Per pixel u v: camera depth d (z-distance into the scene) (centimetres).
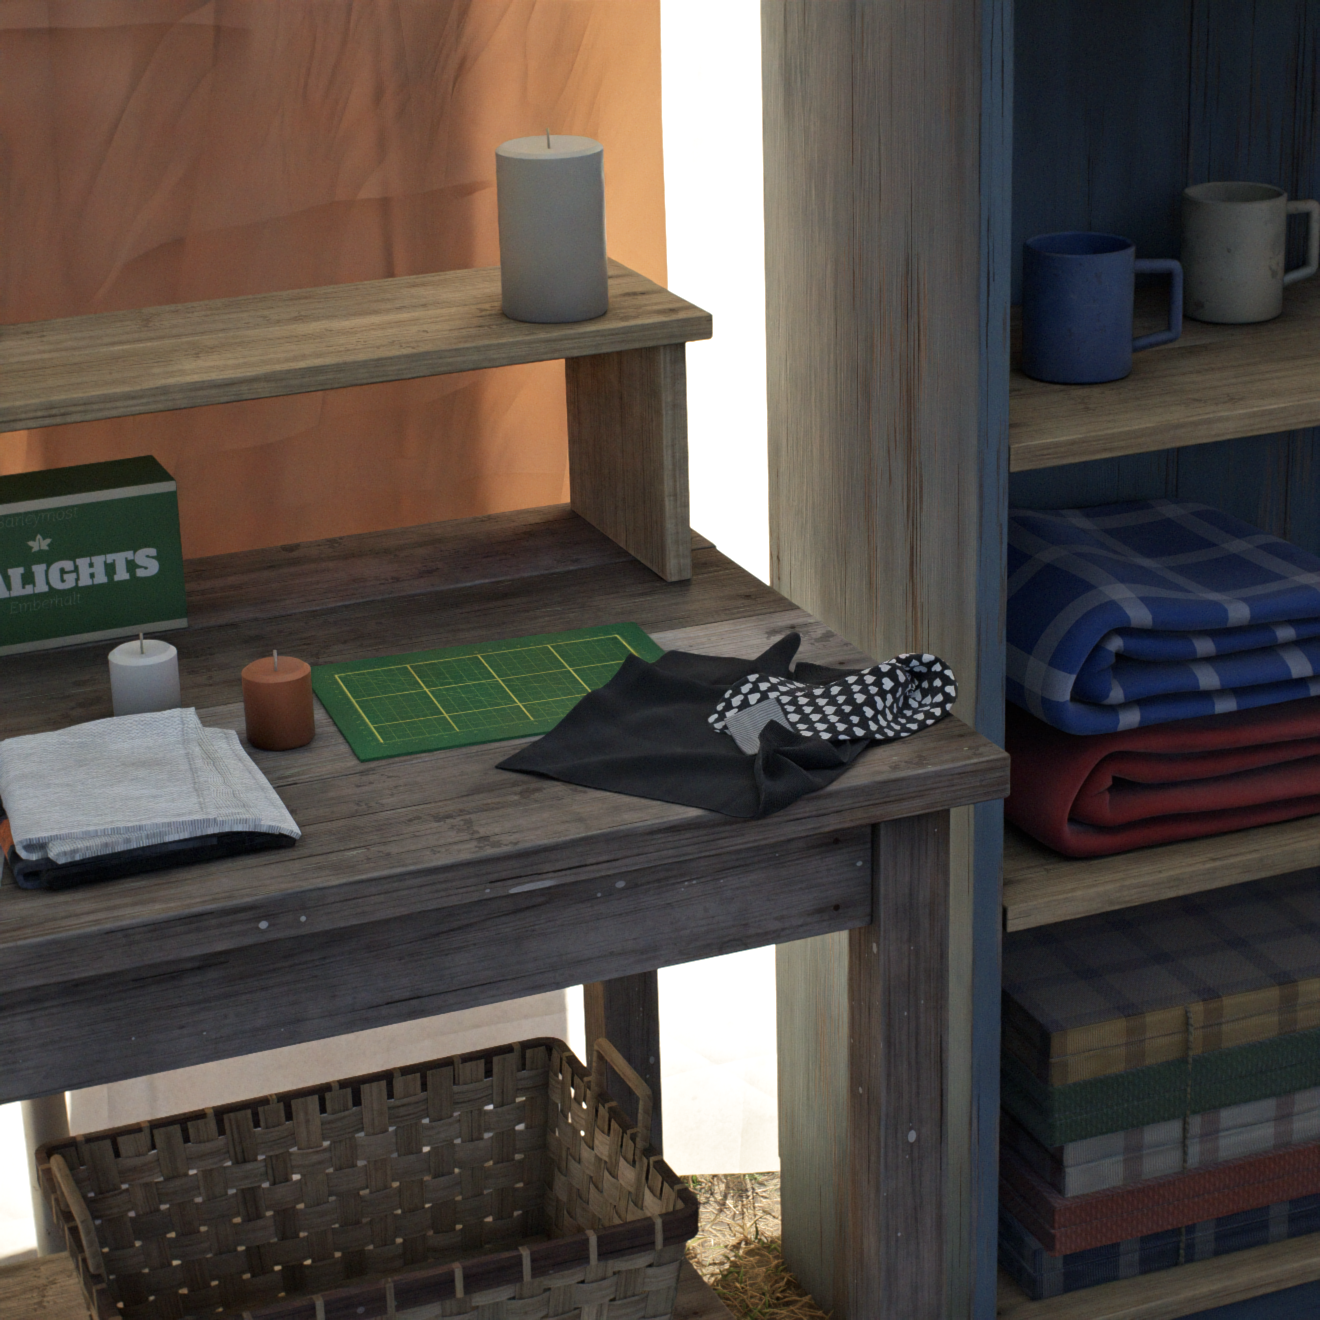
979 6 204.3
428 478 246.1
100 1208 225.1
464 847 179.9
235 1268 229.9
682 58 248.2
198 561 231.1
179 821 177.2
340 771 191.5
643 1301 214.8
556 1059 235.6
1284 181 260.4
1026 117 248.9
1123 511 256.6
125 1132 224.9
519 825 182.7
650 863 183.5
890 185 221.0
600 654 209.3
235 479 240.9
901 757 191.1
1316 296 253.8
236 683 206.7
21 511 209.8
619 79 243.1
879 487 230.8
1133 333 244.0
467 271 231.2
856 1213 206.4
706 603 219.3
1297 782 241.1
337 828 183.1
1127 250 227.8
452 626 216.2
